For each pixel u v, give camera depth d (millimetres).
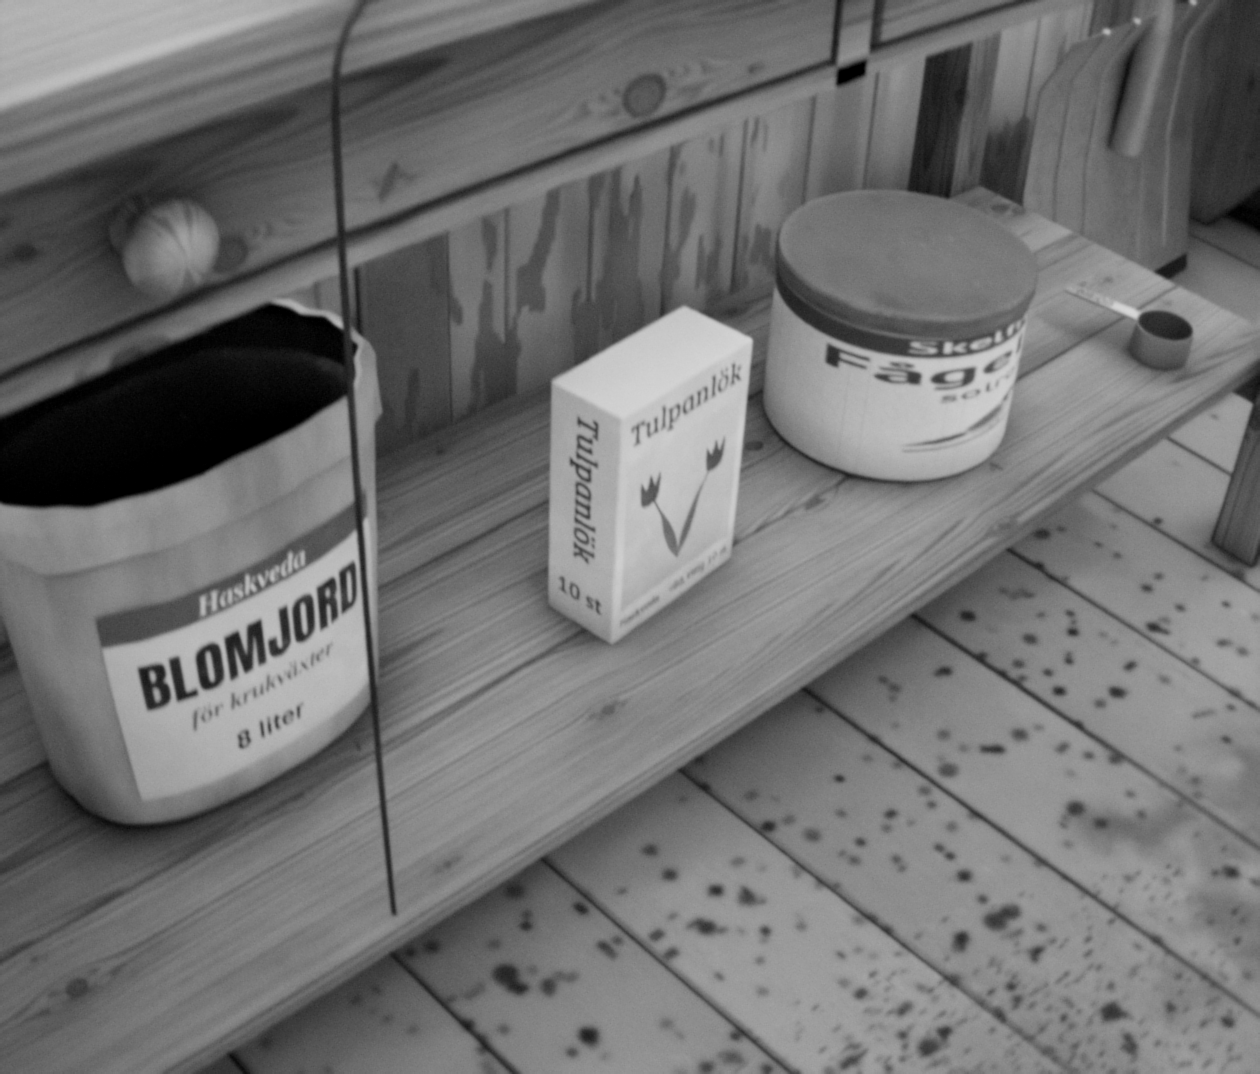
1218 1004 1205
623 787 1069
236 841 1017
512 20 561
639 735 1103
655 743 1099
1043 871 1306
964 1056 1169
